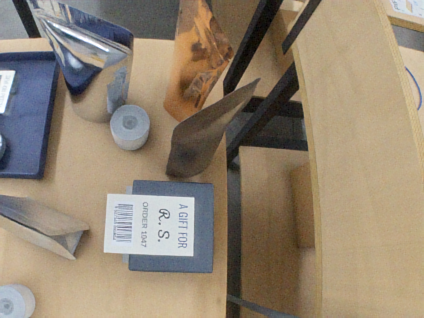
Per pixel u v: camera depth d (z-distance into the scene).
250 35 0.757
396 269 0.292
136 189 0.403
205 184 0.407
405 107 0.285
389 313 0.292
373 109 0.343
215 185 0.484
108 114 0.483
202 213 0.398
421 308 0.248
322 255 0.461
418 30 0.566
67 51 0.371
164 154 0.494
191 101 0.413
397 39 1.636
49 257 0.454
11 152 0.487
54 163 0.487
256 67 1.178
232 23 1.230
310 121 0.518
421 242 0.259
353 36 0.372
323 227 0.465
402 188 0.292
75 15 0.313
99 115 0.481
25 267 0.449
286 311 0.966
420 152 0.270
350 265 0.383
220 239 0.465
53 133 0.499
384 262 0.314
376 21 0.319
